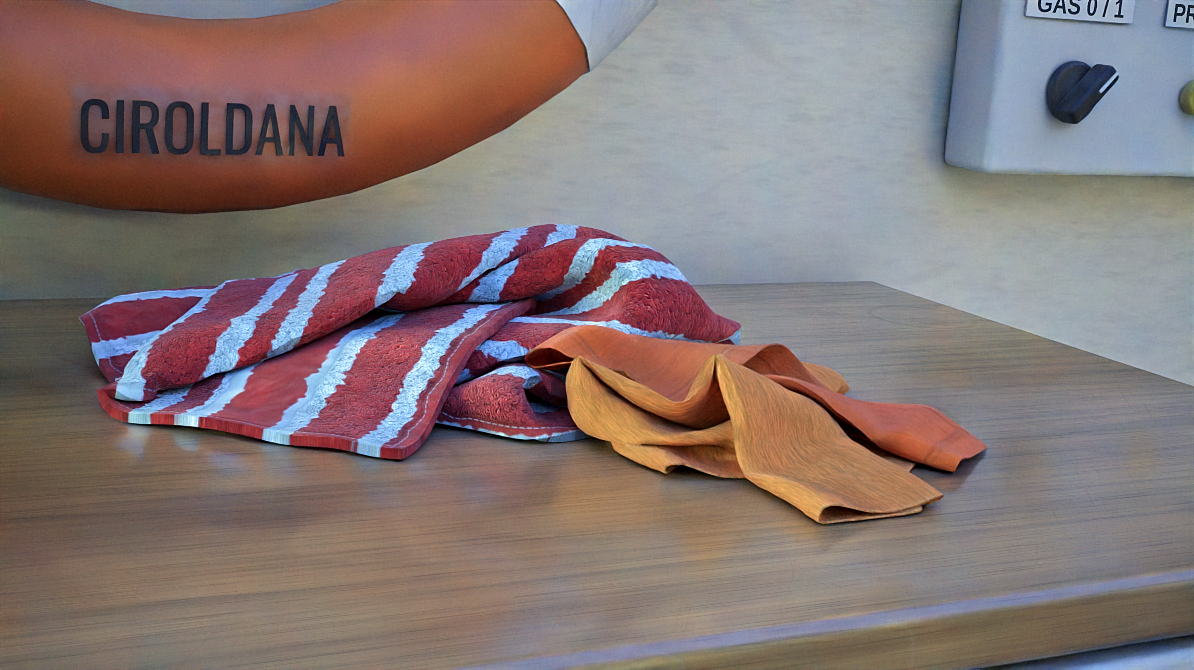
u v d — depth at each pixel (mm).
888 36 1078
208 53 793
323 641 457
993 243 1155
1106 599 550
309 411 657
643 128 1012
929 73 1099
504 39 844
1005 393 807
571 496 600
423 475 611
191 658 440
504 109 862
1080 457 702
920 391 798
